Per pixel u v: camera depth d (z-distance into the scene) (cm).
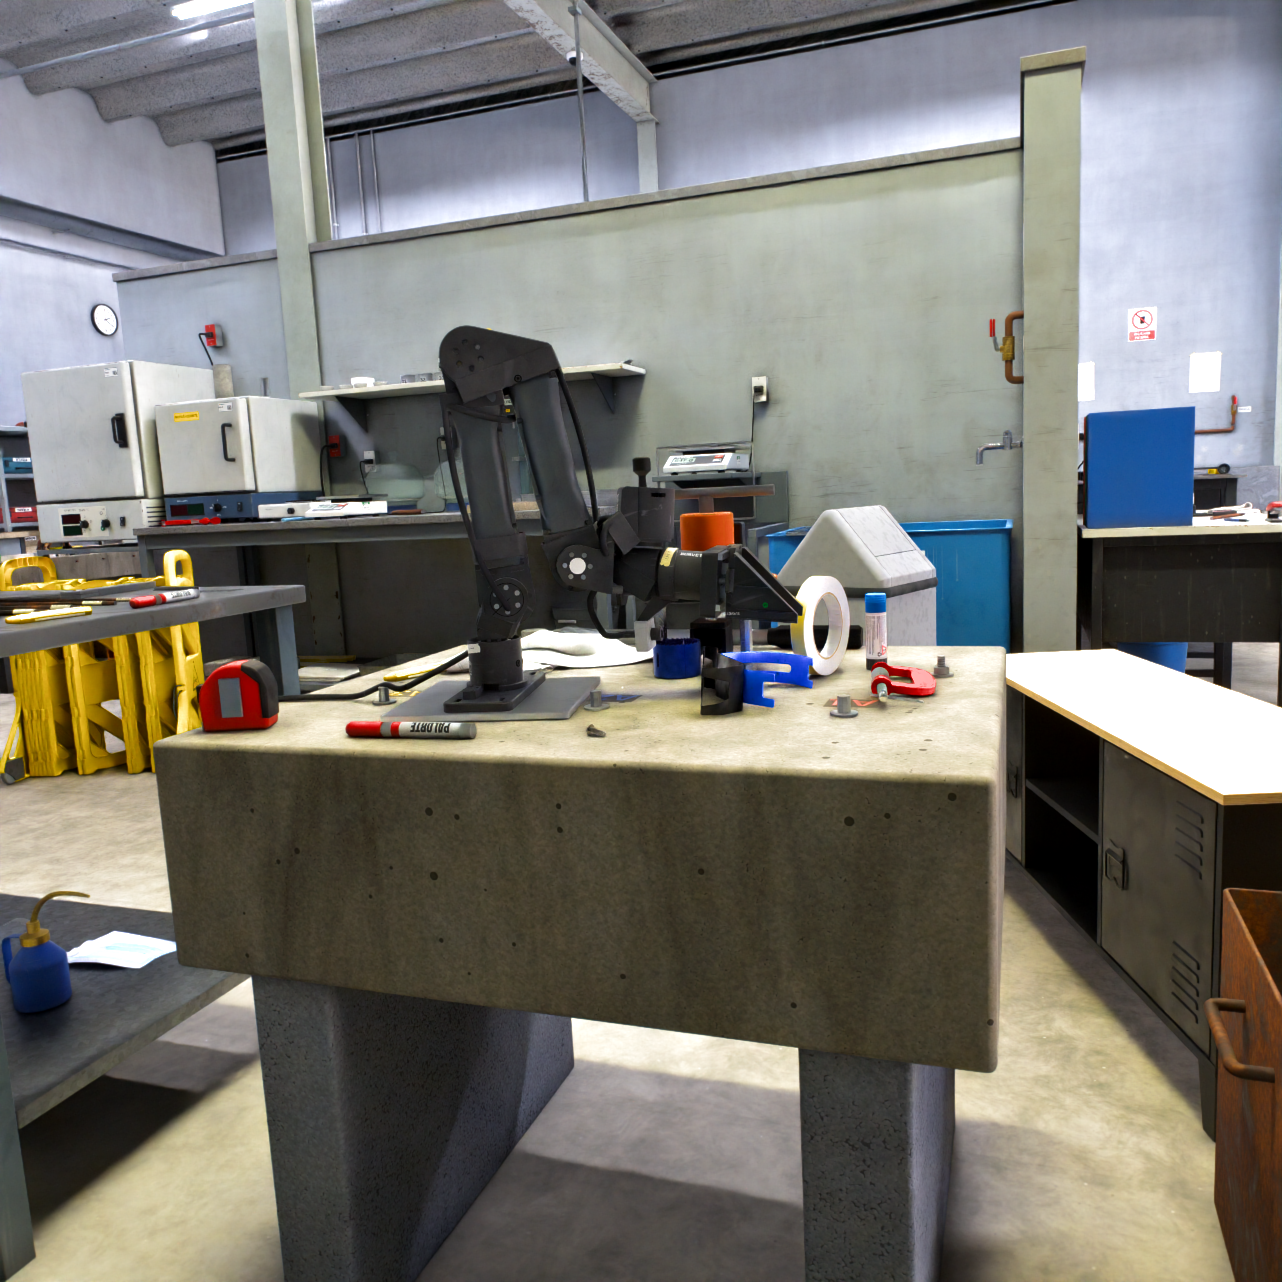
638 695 120.1
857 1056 91.3
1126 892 168.4
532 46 875.8
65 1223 140.0
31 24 771.5
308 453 467.7
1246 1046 113.8
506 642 117.1
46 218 871.2
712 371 417.4
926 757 87.8
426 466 466.7
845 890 86.2
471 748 98.9
